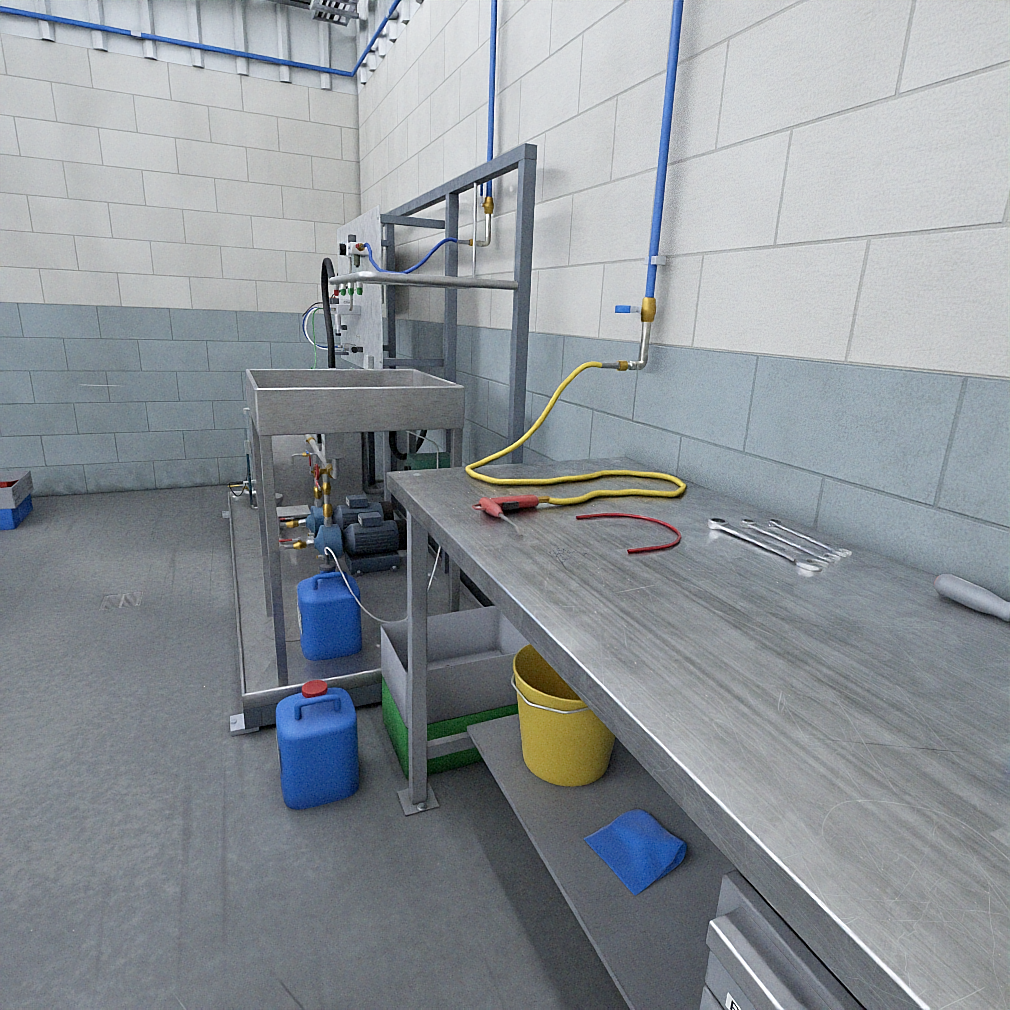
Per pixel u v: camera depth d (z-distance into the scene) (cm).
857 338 105.7
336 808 165.2
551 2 185.7
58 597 273.6
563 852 131.5
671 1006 102.9
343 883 143.8
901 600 87.5
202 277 410.6
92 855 148.3
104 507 392.6
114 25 359.0
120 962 124.7
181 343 416.1
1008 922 40.3
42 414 396.0
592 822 139.6
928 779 52.8
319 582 212.6
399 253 357.1
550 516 117.6
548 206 197.3
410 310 346.4
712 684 65.4
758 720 59.7
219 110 389.7
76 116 363.2
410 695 158.4
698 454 143.8
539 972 126.1
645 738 57.9
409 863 149.7
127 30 358.3
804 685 65.9
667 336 150.3
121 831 155.3
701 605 83.4
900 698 64.3
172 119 381.5
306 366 451.8
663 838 131.7
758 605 84.1
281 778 166.9
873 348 103.3
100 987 120.0
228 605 272.9
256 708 190.4
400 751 179.6
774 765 53.7
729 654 71.4
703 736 57.1
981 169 86.8
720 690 64.3
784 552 101.8
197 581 294.9
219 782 172.4
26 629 246.5
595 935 114.1
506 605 85.6
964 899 41.8
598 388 179.7
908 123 95.2
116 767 176.3
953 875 43.6
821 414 113.3
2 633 242.9
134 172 381.1
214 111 388.8
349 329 301.5
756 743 56.5
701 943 113.5
